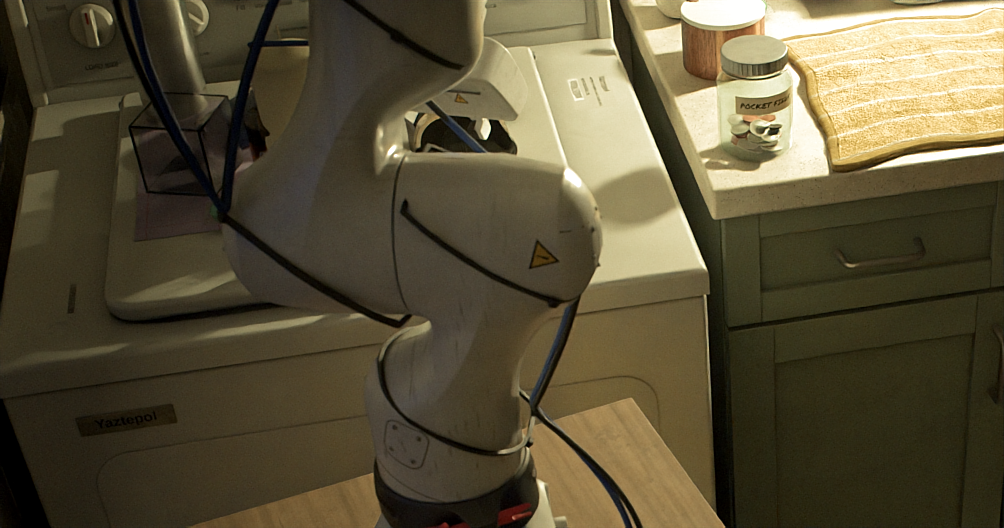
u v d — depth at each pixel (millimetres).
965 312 2085
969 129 1952
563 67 2070
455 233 1132
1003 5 2217
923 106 1993
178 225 1760
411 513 1276
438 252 1136
